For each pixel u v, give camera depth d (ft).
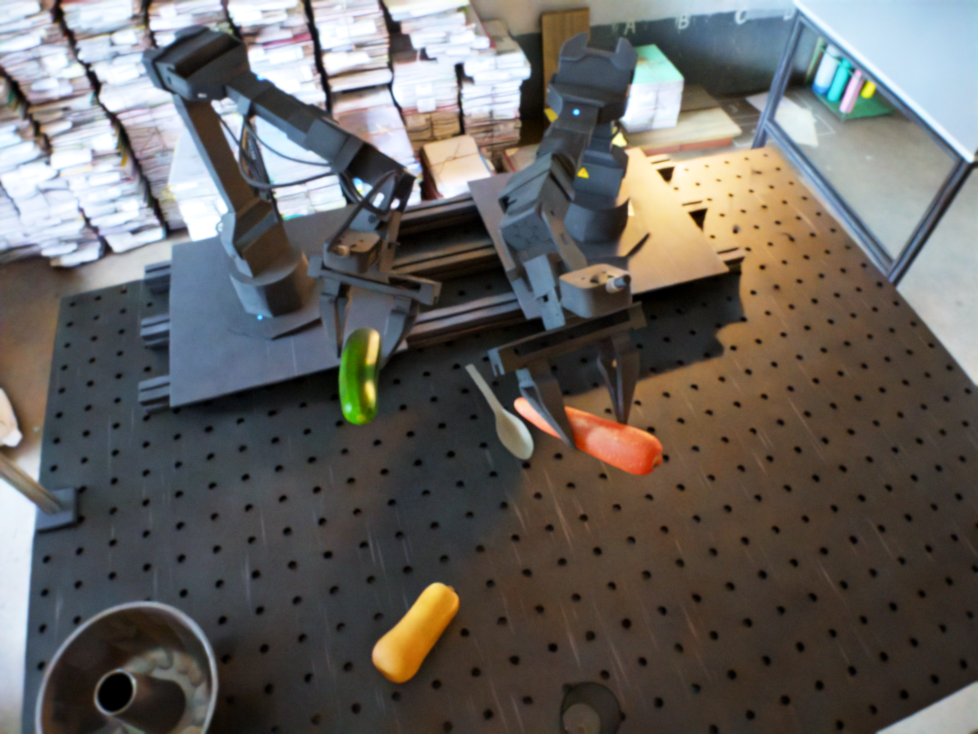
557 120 2.352
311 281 3.552
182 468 3.134
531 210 1.904
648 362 3.486
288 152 6.776
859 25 6.287
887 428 3.217
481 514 2.984
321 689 2.535
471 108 8.053
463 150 8.045
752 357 3.498
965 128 5.343
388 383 3.425
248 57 2.436
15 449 6.345
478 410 3.319
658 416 3.284
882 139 9.382
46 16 5.663
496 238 3.849
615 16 8.576
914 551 2.825
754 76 9.928
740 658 2.581
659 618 2.690
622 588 2.770
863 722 2.409
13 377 6.898
